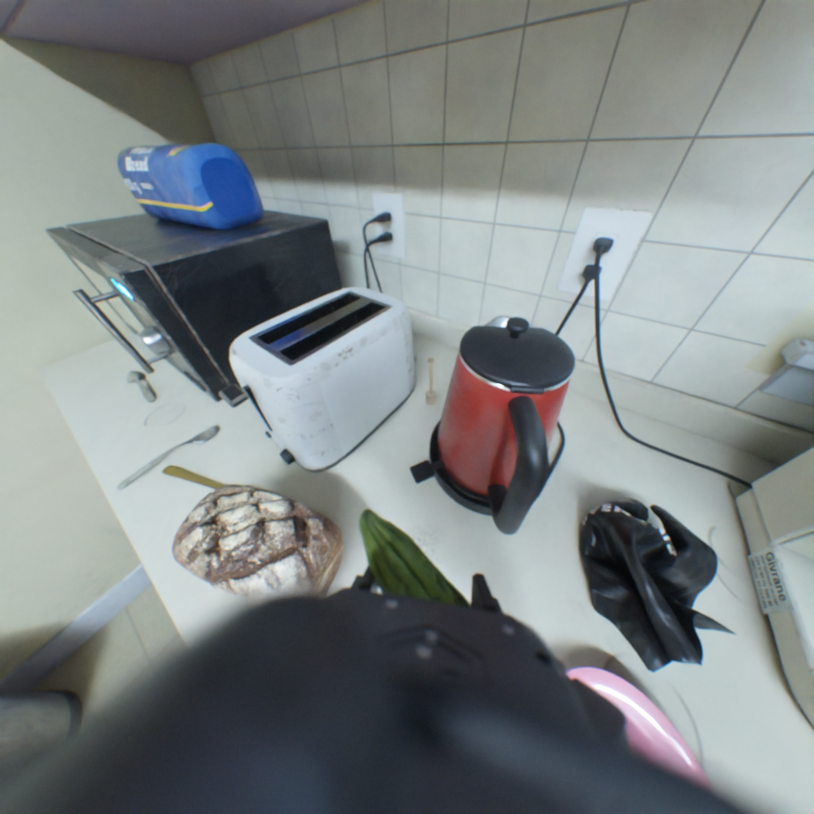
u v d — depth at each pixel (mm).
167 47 539
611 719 97
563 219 400
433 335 664
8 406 615
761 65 250
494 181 423
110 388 561
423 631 98
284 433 345
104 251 410
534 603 286
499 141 392
